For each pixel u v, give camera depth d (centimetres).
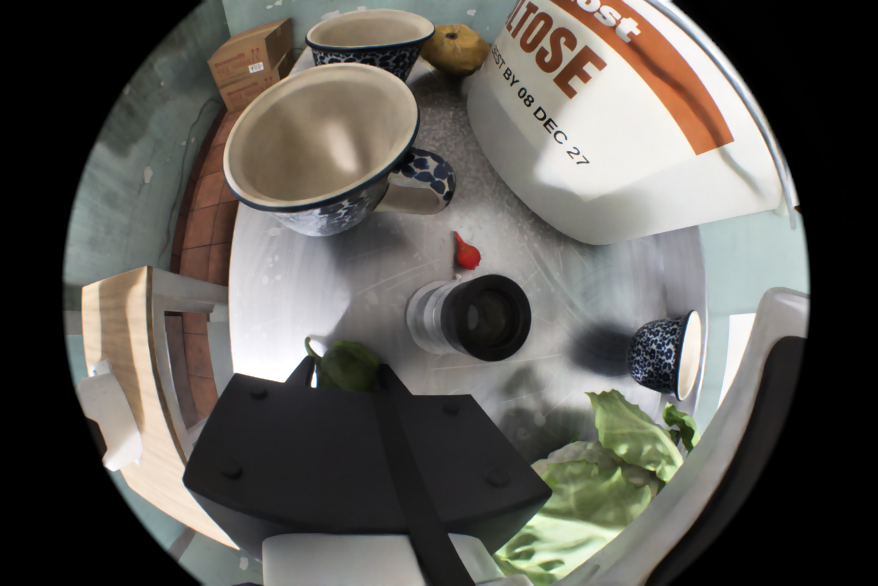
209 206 84.1
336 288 15.9
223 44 35.5
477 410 7.7
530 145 14.3
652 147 7.3
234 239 14.2
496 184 19.4
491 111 15.4
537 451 18.6
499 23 54.7
